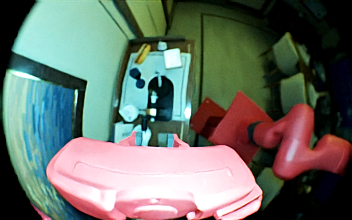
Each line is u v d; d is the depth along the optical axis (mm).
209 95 1421
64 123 212
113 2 301
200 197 52
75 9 131
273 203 1095
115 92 530
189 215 56
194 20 1551
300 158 124
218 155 101
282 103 932
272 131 267
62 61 182
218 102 1405
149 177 66
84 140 77
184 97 548
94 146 76
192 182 67
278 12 908
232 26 1505
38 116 102
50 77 135
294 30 1108
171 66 516
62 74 181
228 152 107
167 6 1092
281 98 953
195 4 1601
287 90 830
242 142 496
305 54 626
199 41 1502
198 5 1594
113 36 424
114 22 386
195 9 1583
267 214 872
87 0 155
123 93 571
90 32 265
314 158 85
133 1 454
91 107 373
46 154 110
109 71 471
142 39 562
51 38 100
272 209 940
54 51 134
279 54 895
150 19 813
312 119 130
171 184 63
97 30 299
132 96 566
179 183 65
